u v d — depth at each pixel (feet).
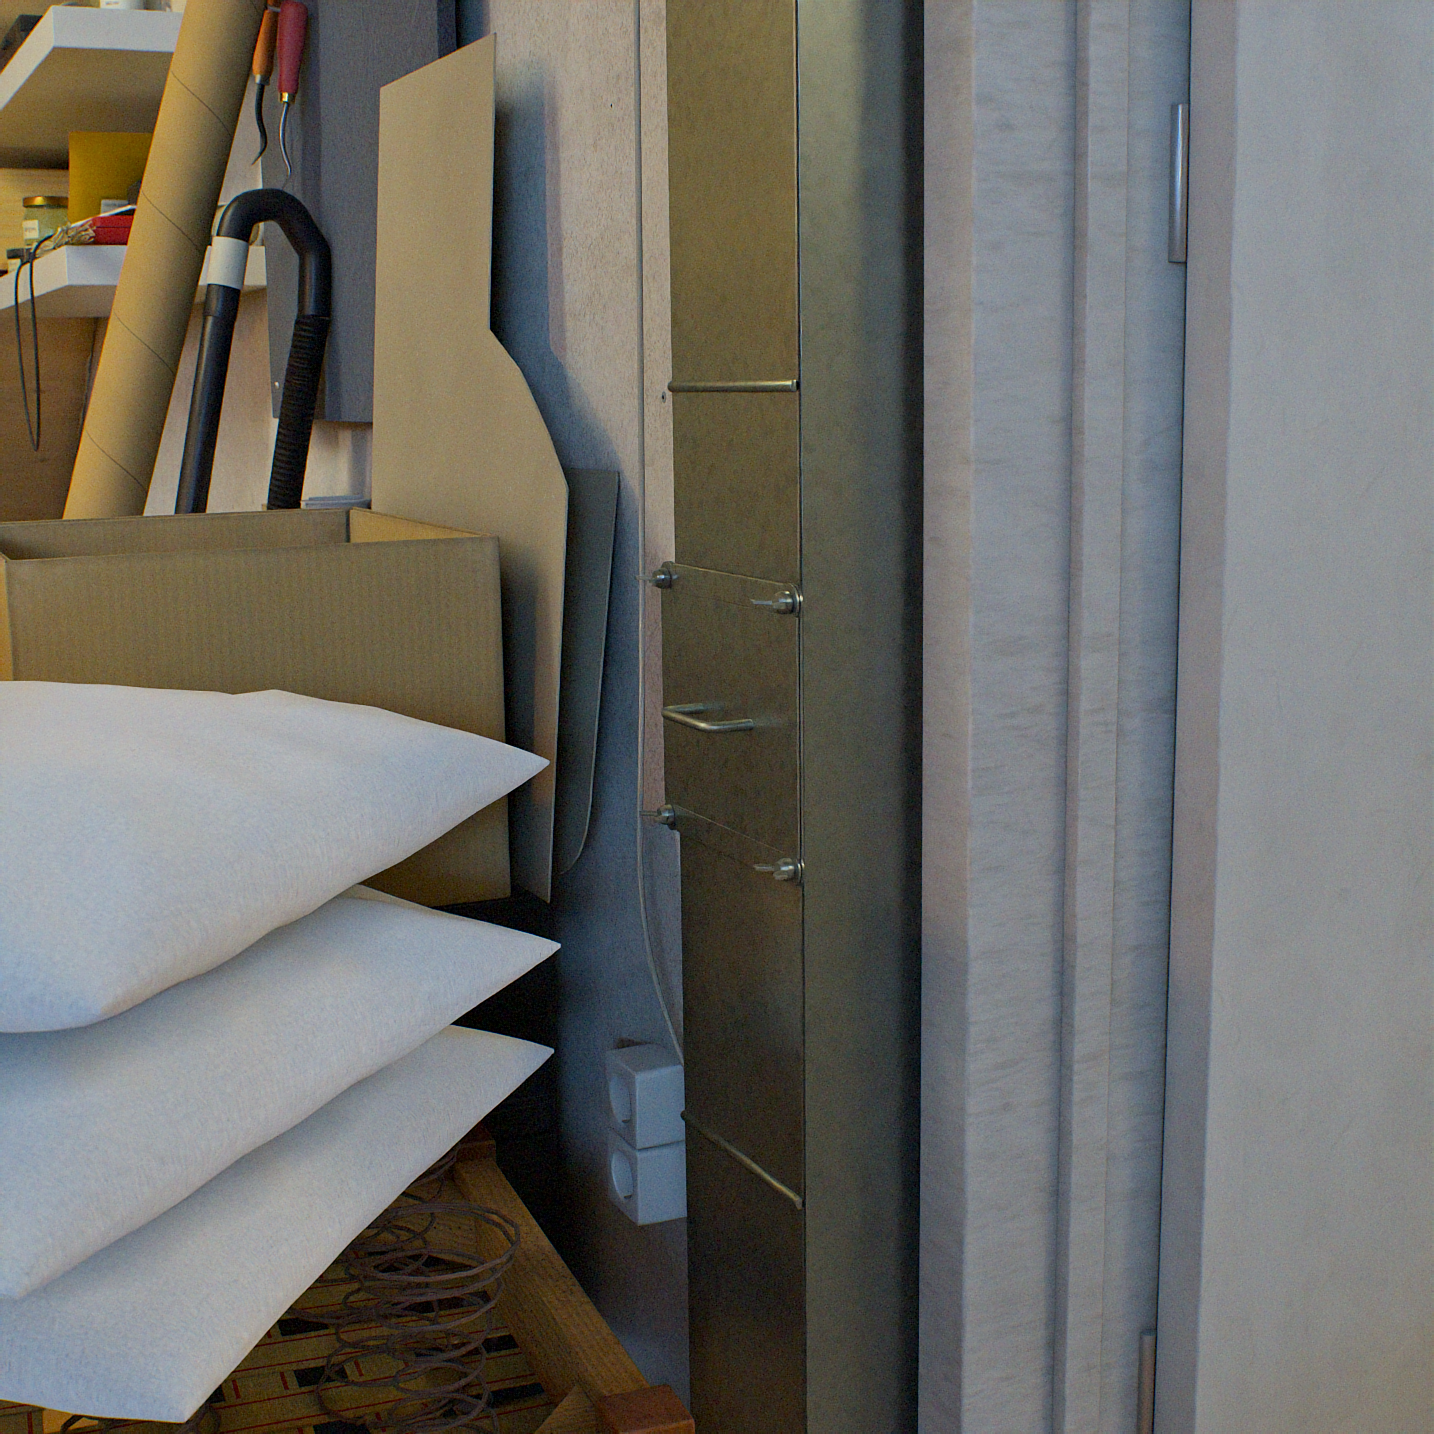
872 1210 4.037
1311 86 3.663
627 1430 3.663
